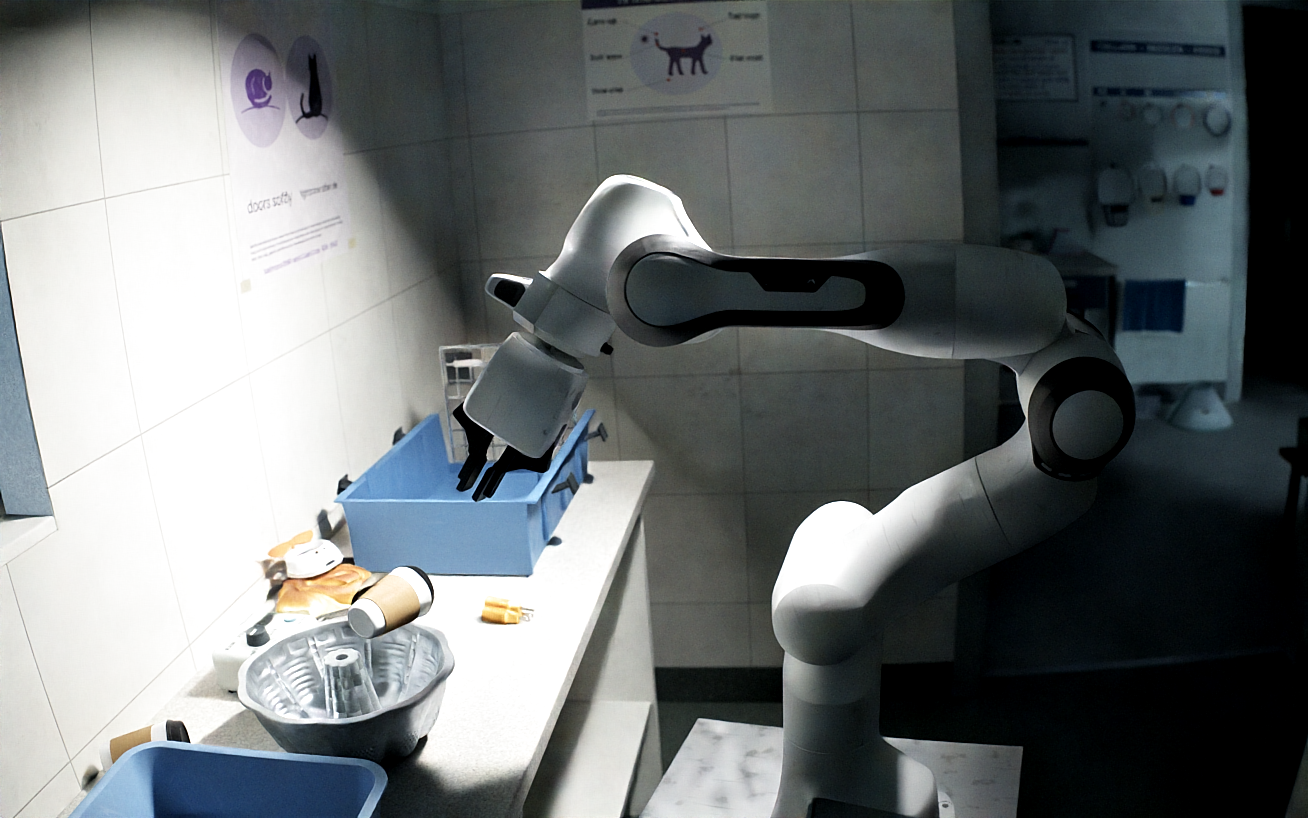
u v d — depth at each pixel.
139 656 1.191
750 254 2.427
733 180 2.387
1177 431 4.503
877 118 2.301
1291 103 5.666
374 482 1.707
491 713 1.210
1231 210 4.617
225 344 1.451
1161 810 2.044
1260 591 2.945
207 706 1.229
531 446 1.063
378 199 2.029
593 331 1.035
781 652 2.687
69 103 1.072
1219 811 1.992
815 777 1.125
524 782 1.083
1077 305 4.313
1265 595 2.915
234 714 1.212
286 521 1.619
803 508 2.573
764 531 2.603
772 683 2.709
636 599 2.136
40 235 1.033
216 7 1.390
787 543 2.603
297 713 1.170
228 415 1.455
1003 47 4.571
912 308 0.929
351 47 1.884
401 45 2.138
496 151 2.445
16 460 1.040
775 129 2.342
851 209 2.365
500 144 2.439
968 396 2.433
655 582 2.682
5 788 0.905
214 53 1.398
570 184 2.442
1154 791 2.116
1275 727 2.247
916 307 0.930
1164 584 3.099
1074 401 0.883
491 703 1.232
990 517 0.994
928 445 2.486
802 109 2.321
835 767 1.115
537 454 1.064
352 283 1.905
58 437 1.065
